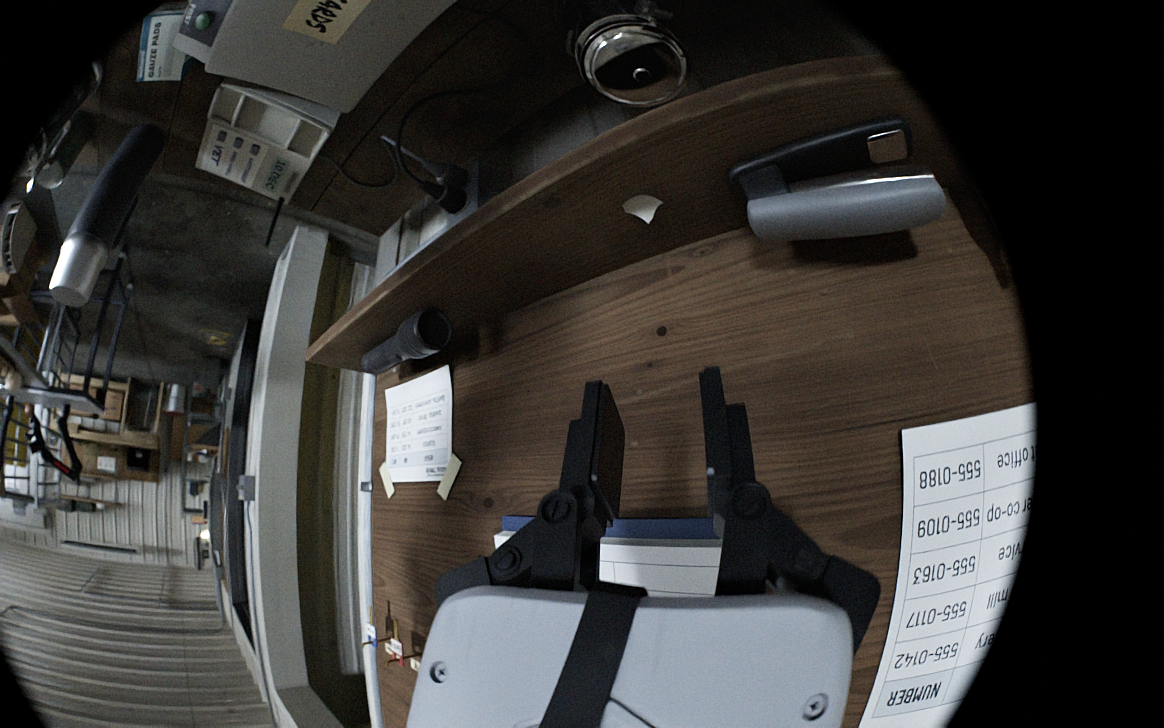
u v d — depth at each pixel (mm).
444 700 74
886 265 140
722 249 235
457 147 443
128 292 1541
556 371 340
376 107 357
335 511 1633
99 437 2991
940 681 65
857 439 161
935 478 112
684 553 217
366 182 498
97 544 2806
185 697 1246
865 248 151
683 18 197
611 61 181
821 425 181
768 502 79
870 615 53
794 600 54
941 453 110
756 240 215
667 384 264
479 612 84
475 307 378
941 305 108
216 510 2434
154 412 3995
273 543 1336
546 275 317
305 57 173
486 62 302
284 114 305
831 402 177
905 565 121
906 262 127
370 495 575
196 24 98
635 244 264
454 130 411
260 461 1348
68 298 228
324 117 330
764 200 153
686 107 138
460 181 417
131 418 3716
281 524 1373
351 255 1798
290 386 1470
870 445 154
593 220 240
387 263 662
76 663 893
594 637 68
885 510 141
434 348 369
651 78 188
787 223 150
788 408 198
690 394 250
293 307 1501
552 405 339
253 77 175
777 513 81
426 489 462
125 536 3428
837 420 173
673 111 144
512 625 79
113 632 1522
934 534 107
